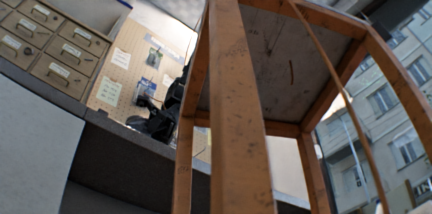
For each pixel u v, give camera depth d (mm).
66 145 472
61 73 718
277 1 368
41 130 447
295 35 442
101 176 729
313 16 382
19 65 620
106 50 915
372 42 377
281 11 380
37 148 422
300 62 485
